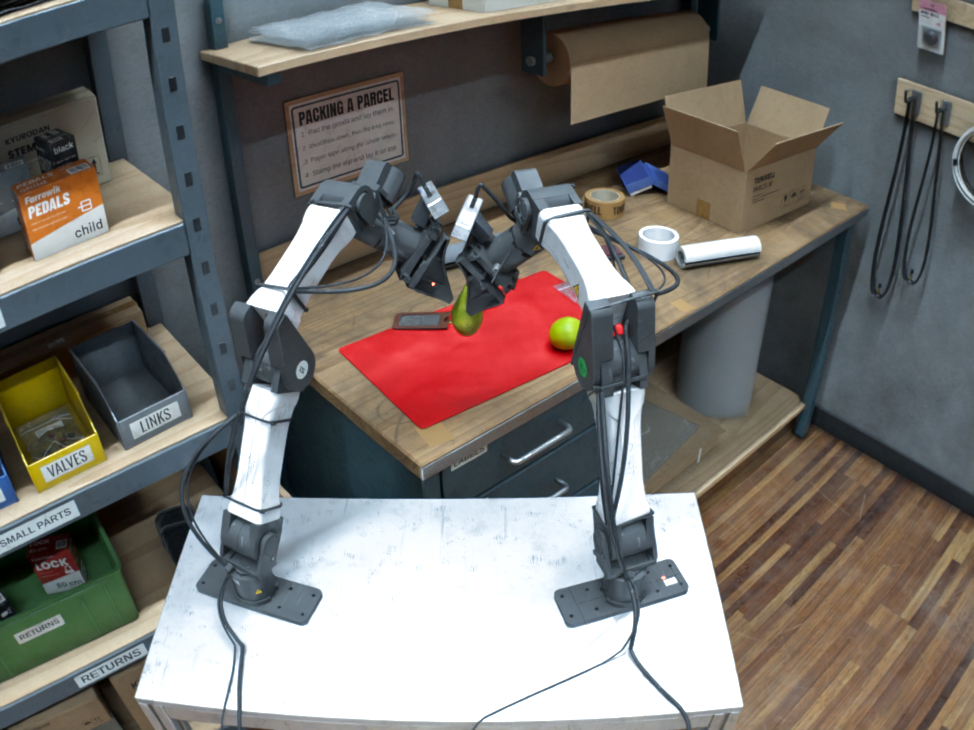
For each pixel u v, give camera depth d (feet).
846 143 7.443
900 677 6.137
